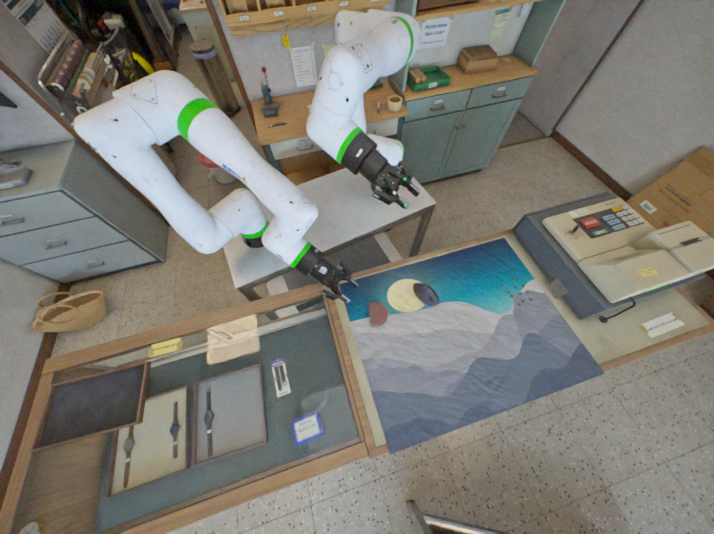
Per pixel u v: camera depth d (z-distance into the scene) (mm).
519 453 1459
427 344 870
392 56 668
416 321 911
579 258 867
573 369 821
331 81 539
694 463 1421
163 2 4013
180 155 2851
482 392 795
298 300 964
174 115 623
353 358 855
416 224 2292
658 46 1911
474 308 930
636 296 820
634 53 2043
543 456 1450
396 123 1668
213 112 637
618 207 958
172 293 2011
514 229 1075
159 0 4195
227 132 643
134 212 1941
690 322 888
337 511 1356
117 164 612
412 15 1374
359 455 725
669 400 1572
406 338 882
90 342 1835
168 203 743
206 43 2702
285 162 2134
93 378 839
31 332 1725
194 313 1925
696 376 1634
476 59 1743
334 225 1208
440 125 1951
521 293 952
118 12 3456
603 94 2302
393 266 1028
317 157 2184
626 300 814
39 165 1482
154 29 3429
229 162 660
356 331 898
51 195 1419
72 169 1514
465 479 1408
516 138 2856
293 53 1556
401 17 720
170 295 2003
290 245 766
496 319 907
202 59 2705
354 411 779
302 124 1554
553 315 910
